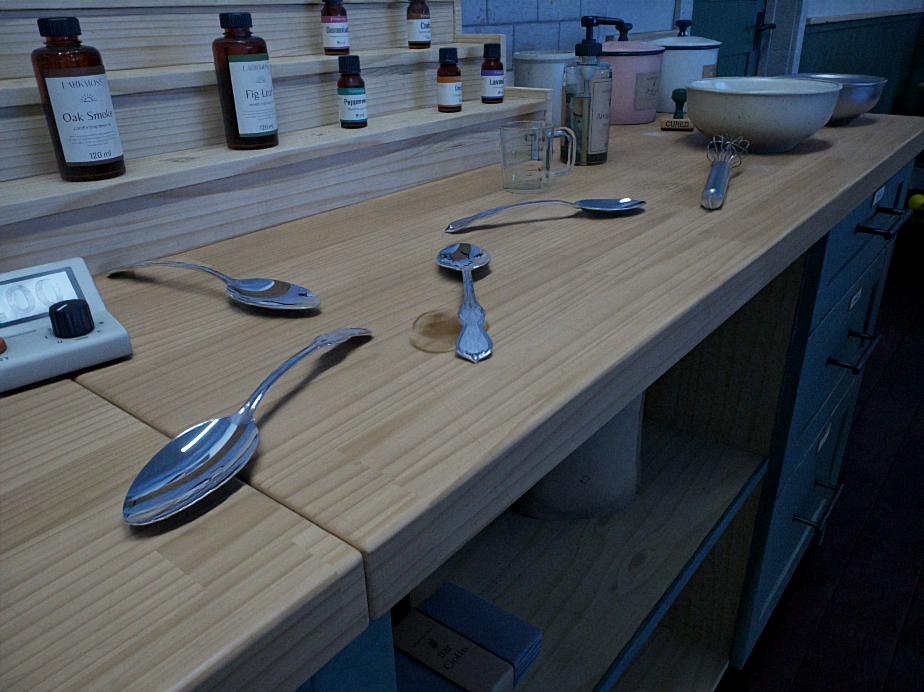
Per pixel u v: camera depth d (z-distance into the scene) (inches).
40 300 16.75
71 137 21.25
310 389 15.24
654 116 47.87
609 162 36.17
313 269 22.27
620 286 20.37
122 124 24.53
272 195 26.37
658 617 29.94
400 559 11.46
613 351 16.59
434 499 11.86
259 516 11.45
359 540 10.92
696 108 37.63
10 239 19.93
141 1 26.79
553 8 52.83
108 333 16.27
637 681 44.69
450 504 12.21
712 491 36.87
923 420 80.11
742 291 22.37
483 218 25.47
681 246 23.56
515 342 17.14
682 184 31.51
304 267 22.46
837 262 38.09
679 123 44.02
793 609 55.74
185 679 8.70
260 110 25.76
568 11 54.41
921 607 55.62
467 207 28.70
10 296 16.50
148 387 15.48
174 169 23.31
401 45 37.69
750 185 31.08
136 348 17.30
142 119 25.02
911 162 47.68
